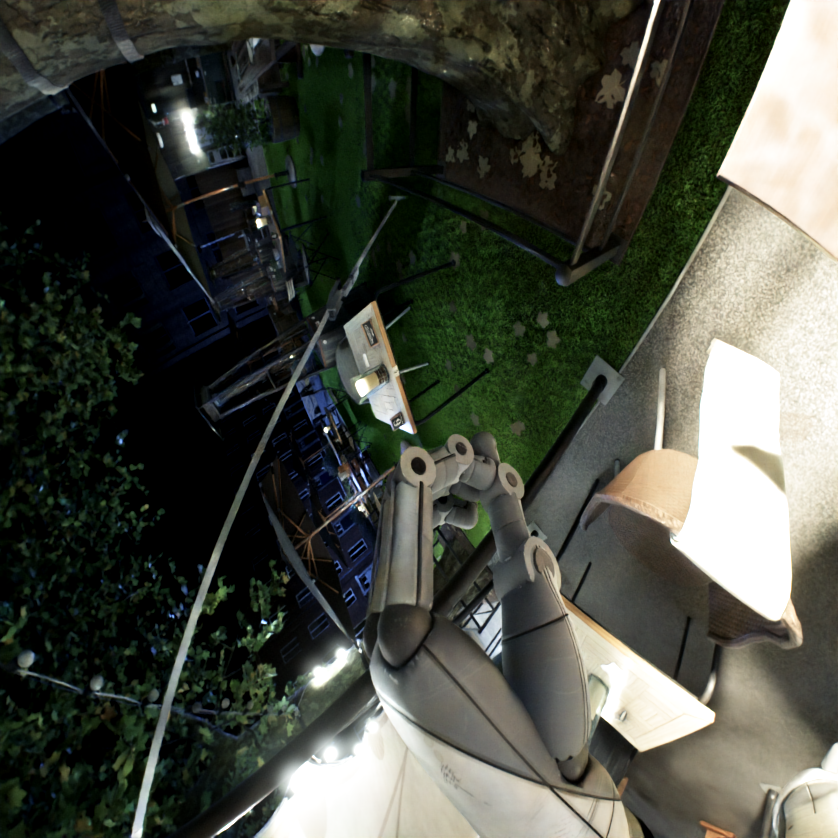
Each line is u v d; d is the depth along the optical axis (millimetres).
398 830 1347
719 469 405
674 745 1319
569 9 469
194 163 5713
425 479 96
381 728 2206
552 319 1221
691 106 463
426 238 1746
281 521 3087
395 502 93
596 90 638
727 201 489
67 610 1954
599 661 807
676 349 787
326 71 1771
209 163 6027
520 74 602
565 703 54
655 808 1789
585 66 598
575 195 873
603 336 1035
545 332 1282
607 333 1014
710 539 339
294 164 3333
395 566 76
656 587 1179
